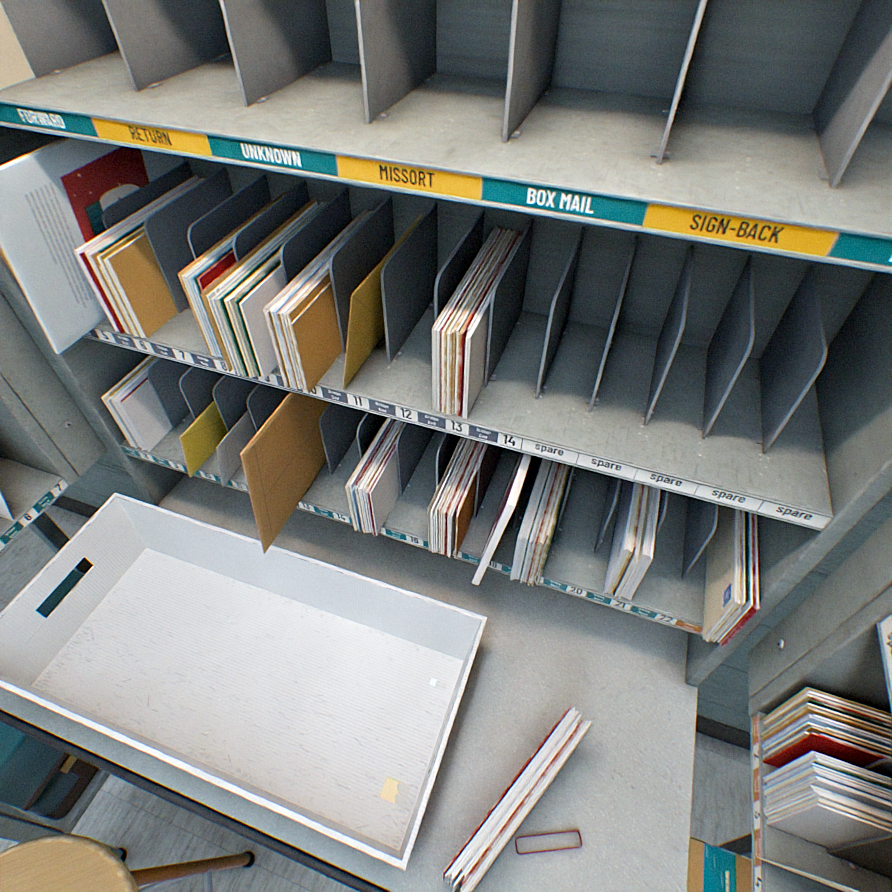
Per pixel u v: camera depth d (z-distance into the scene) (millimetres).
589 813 725
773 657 643
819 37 460
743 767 1438
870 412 505
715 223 378
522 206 414
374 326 643
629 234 625
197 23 567
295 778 747
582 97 523
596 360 671
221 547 893
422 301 716
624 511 752
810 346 519
